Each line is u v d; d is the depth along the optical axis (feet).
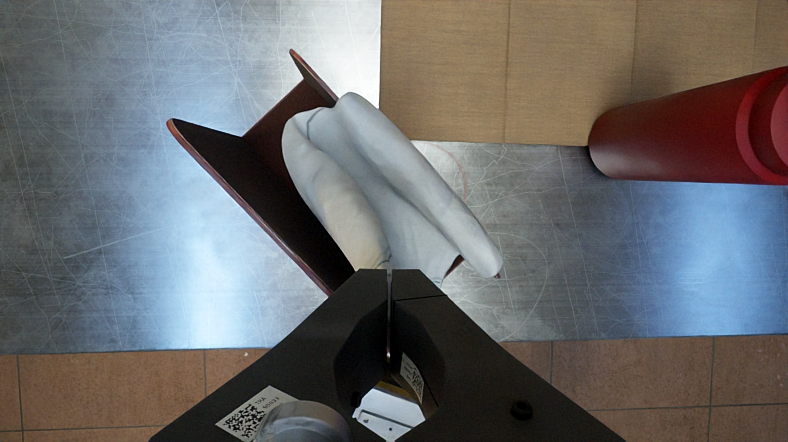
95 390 4.183
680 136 0.893
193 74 1.196
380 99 1.216
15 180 1.189
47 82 1.175
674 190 1.303
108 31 1.174
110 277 1.223
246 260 1.242
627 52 1.247
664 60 1.256
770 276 1.342
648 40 1.248
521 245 1.287
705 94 0.863
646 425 4.554
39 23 1.162
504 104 1.237
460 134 1.236
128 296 1.230
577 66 1.242
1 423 4.154
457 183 1.262
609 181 1.289
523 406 0.319
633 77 1.254
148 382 4.208
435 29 1.210
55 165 1.192
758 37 1.267
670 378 4.530
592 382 4.482
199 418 0.311
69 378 4.160
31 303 1.216
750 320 1.349
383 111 1.219
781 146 0.714
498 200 1.273
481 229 0.954
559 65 1.238
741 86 0.782
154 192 1.213
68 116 1.184
